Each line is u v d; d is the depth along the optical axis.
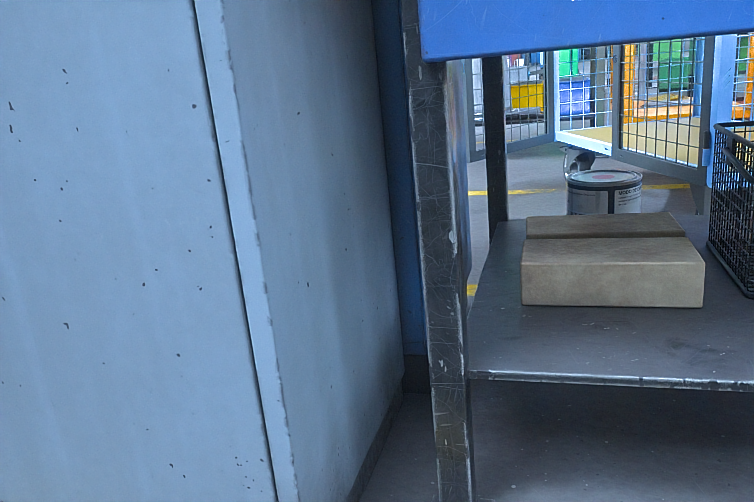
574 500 0.791
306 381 0.641
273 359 0.576
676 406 0.968
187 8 0.494
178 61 0.509
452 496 0.741
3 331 0.655
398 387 1.031
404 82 0.908
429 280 0.663
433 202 0.636
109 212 0.573
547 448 0.898
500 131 1.241
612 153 1.921
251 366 0.586
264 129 0.554
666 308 0.814
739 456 0.842
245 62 0.522
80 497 0.704
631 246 0.868
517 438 0.927
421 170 0.629
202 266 0.565
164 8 0.499
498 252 1.102
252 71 0.534
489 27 0.552
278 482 0.620
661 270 0.801
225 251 0.554
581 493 0.802
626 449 0.879
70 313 0.623
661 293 0.810
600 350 0.721
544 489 0.816
